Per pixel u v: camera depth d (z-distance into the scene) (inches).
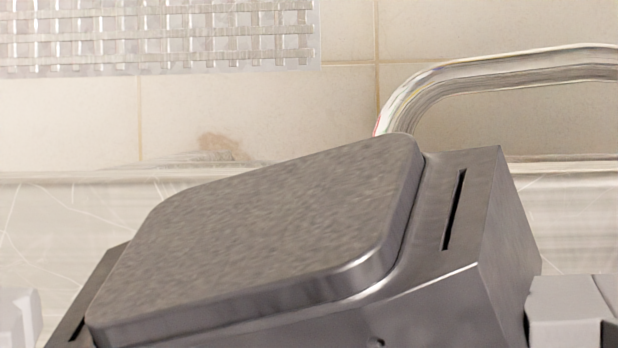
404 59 46.61
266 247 6.00
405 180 6.23
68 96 47.36
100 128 47.29
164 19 47.00
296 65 46.77
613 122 46.15
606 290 6.38
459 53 46.46
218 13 46.92
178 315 5.76
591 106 46.19
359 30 46.67
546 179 12.52
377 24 46.65
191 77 47.06
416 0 46.54
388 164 6.39
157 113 47.15
